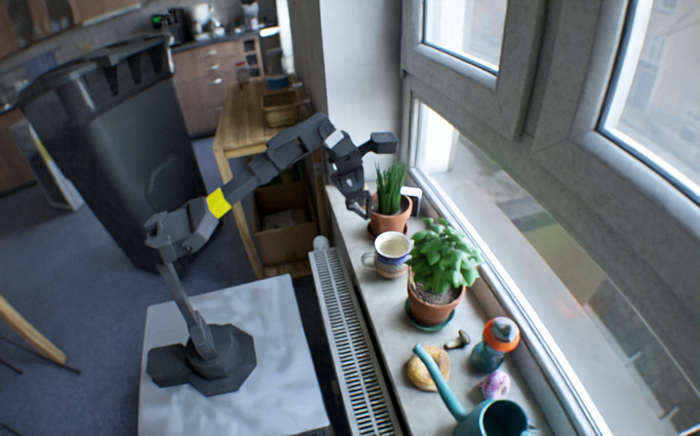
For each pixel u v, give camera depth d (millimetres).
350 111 930
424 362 480
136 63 1040
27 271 1687
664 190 236
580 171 343
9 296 1505
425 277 577
